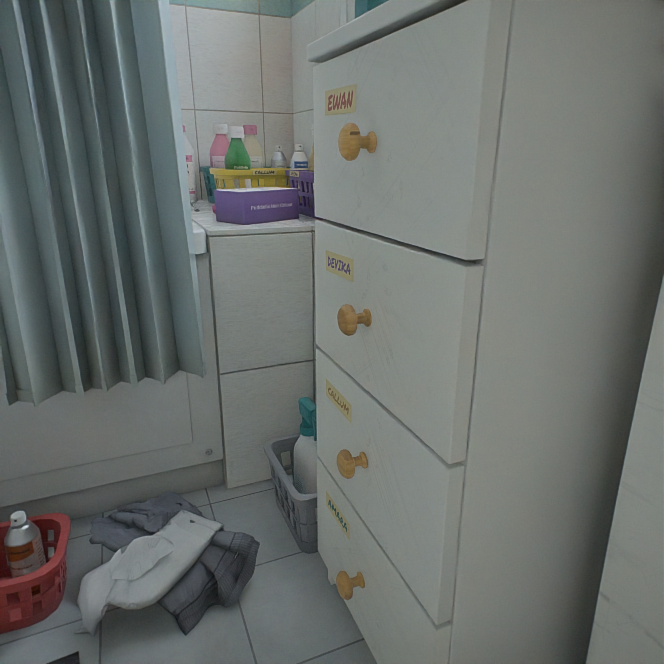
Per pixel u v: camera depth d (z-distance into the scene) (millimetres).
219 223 1026
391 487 563
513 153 379
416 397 488
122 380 903
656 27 394
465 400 436
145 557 782
